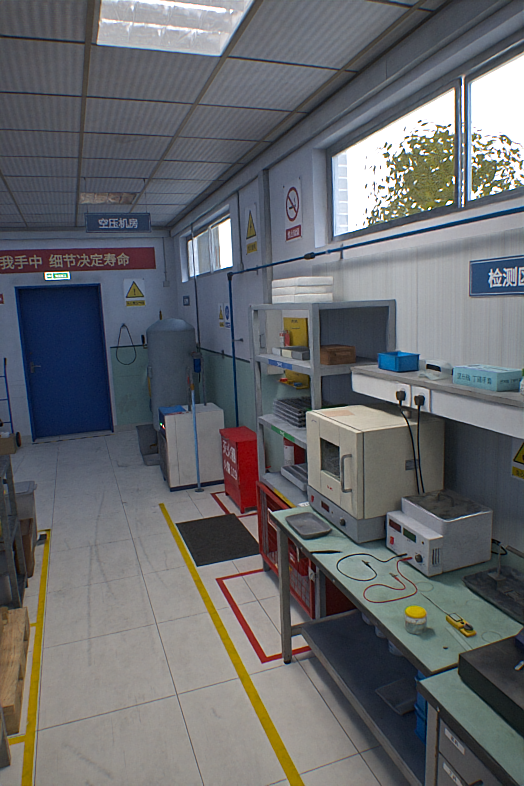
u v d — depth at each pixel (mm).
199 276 6618
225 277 5217
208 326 6058
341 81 2704
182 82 2631
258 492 3371
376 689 2076
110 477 5558
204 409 5139
